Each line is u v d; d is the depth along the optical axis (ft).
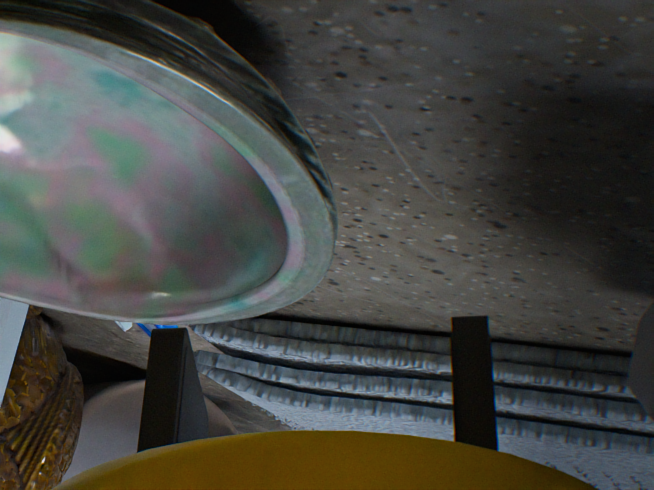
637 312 1.188
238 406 1.975
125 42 0.749
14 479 1.656
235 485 0.467
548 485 0.468
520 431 1.374
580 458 1.412
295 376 1.479
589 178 0.958
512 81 0.854
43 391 1.687
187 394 0.576
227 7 0.857
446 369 1.374
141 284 1.074
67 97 1.008
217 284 1.051
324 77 0.915
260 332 1.493
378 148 1.001
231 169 1.000
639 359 1.087
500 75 0.851
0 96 1.013
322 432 0.484
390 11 0.811
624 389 1.291
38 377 1.684
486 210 1.059
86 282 1.077
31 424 1.673
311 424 1.570
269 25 0.865
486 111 0.902
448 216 1.090
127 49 0.747
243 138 0.807
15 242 1.067
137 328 1.692
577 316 1.238
